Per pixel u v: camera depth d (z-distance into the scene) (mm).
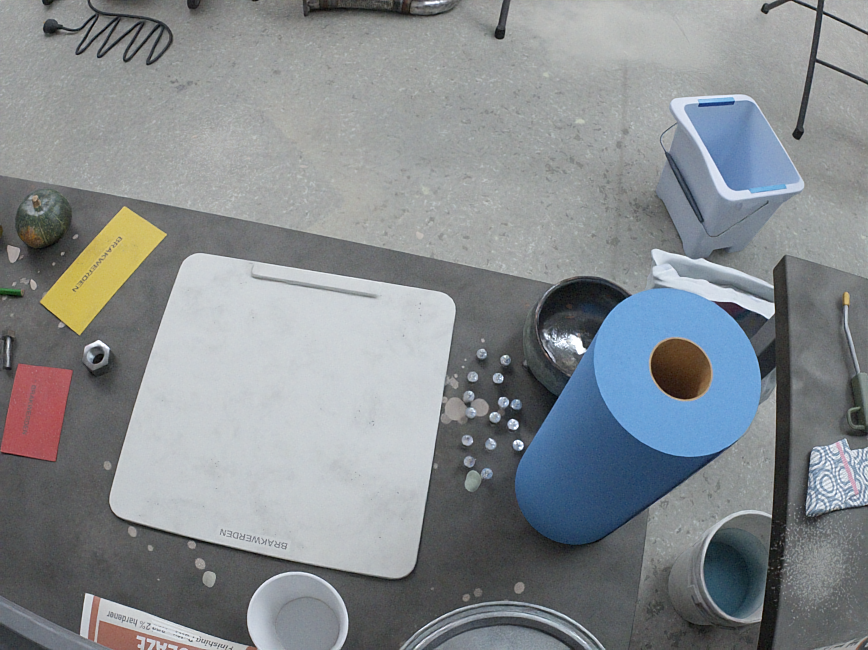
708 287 1317
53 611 587
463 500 681
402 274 791
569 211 1972
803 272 838
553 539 665
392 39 2248
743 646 1445
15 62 2146
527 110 2139
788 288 825
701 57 2348
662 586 1512
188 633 573
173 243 789
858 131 2278
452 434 711
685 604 1413
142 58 2157
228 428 691
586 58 2278
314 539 648
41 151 1957
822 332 799
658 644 1447
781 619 635
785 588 651
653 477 462
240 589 623
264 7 2297
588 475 507
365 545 649
